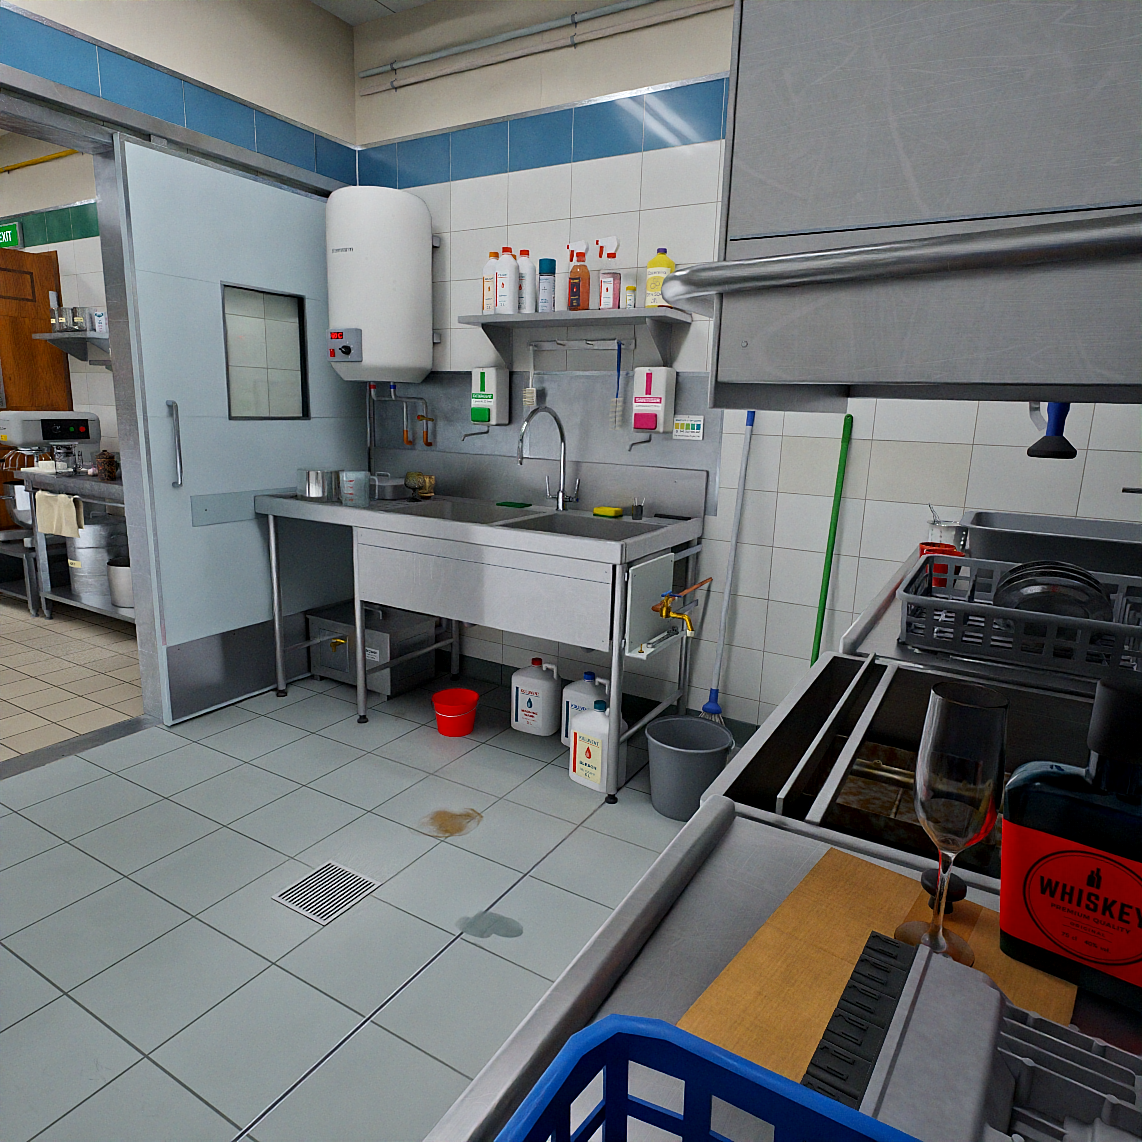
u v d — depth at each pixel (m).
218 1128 1.346
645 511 2.969
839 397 1.240
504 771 2.685
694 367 2.795
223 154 2.827
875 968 0.523
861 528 2.586
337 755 2.768
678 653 3.019
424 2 3.125
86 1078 1.436
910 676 1.297
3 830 2.235
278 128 3.081
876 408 2.501
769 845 0.749
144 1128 1.342
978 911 0.651
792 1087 0.367
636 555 2.373
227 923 1.869
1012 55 0.581
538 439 3.191
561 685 3.333
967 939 0.615
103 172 2.637
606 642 2.393
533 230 3.043
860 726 1.041
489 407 3.153
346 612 3.504
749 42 0.675
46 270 4.761
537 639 3.364
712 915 0.642
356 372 3.087
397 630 3.253
